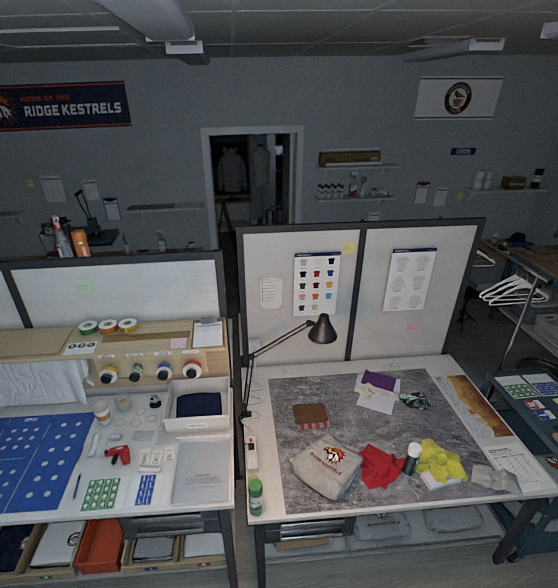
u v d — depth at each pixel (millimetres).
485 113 3981
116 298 1884
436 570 2169
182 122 3820
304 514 1697
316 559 2063
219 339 1794
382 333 2572
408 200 4430
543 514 1920
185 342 1770
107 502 1611
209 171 4083
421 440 2038
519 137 4139
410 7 1524
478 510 2192
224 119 3835
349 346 2598
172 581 2150
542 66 3783
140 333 1857
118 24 1753
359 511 1703
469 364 3788
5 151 3831
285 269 2263
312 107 3836
